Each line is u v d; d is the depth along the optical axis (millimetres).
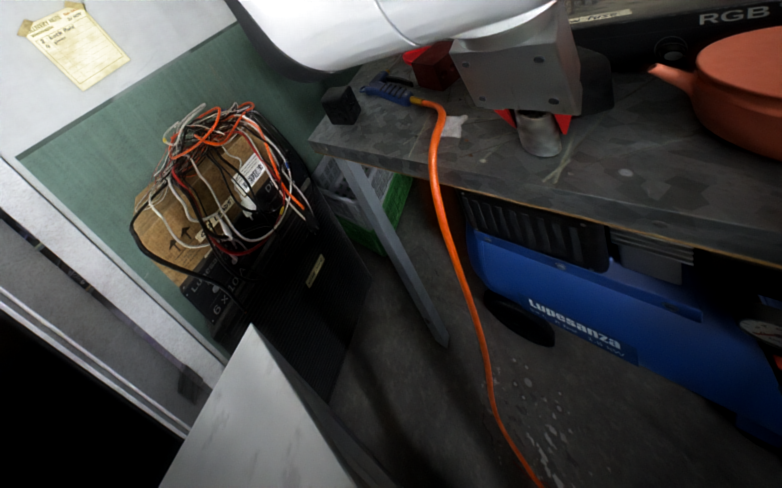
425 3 83
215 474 207
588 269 458
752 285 351
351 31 107
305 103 1224
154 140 770
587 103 232
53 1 652
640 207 174
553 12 172
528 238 510
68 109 648
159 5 825
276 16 129
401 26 95
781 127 146
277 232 643
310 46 127
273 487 185
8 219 1822
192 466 218
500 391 595
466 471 537
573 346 593
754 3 187
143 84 767
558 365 583
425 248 930
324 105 453
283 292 662
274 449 201
